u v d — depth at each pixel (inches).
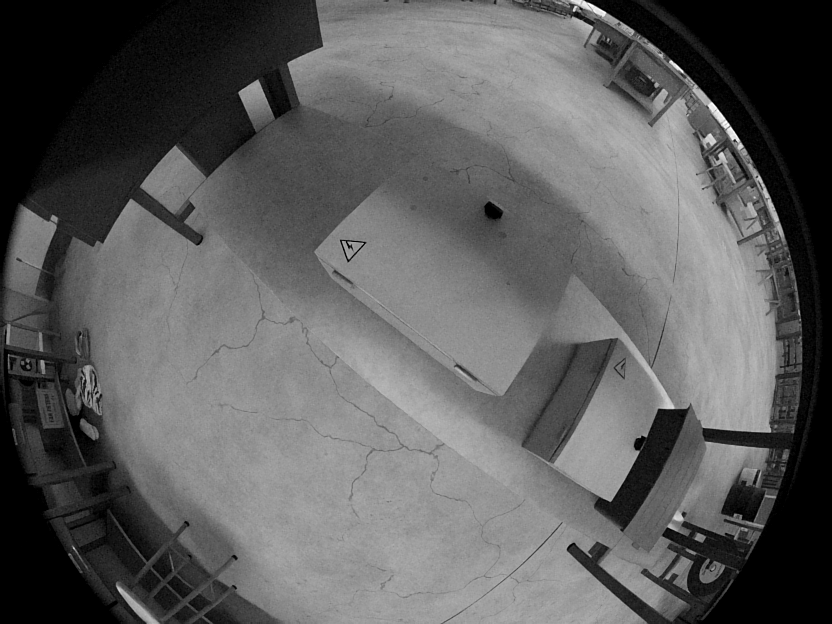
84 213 4.26
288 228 22.49
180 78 4.44
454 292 16.08
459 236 16.67
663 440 16.76
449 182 17.34
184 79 4.73
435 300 15.94
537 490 20.07
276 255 22.04
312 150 24.11
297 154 23.97
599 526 19.40
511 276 16.46
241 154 23.89
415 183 17.17
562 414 18.19
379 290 15.86
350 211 23.01
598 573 17.04
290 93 22.80
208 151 23.43
